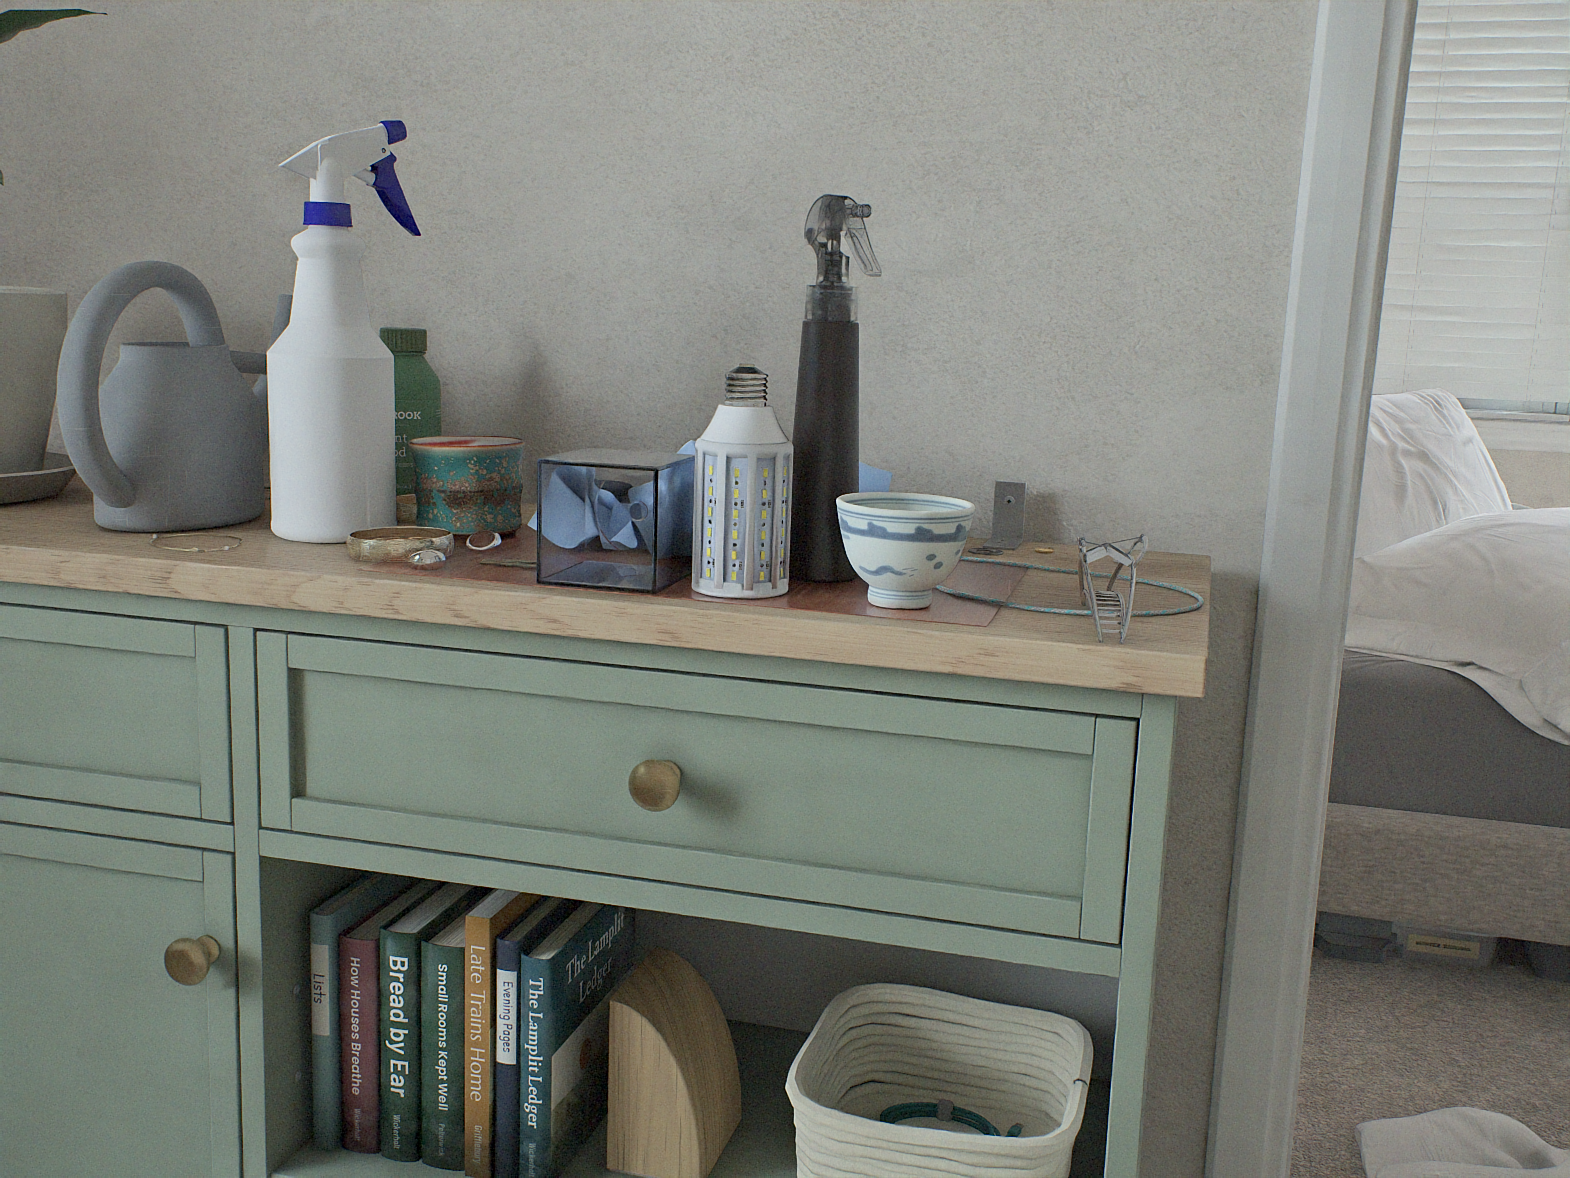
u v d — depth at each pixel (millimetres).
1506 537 2505
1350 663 2368
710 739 943
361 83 1294
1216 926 1234
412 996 1076
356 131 1065
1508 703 2278
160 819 1049
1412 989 2331
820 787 930
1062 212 1168
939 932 919
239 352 1194
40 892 1094
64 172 1380
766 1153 1126
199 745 1039
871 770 920
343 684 1002
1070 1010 1248
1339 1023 2211
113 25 1342
